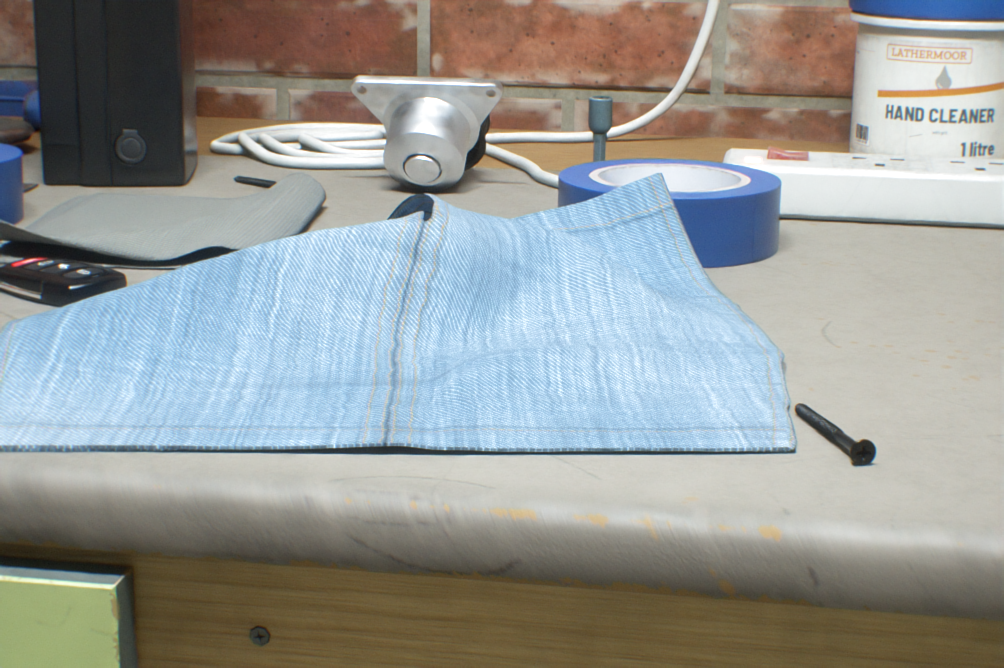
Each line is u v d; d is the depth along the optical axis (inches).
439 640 23.31
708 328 29.84
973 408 26.36
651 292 30.55
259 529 22.71
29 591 23.20
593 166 37.97
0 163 37.10
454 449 23.85
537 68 52.21
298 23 53.02
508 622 23.09
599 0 51.48
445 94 41.72
